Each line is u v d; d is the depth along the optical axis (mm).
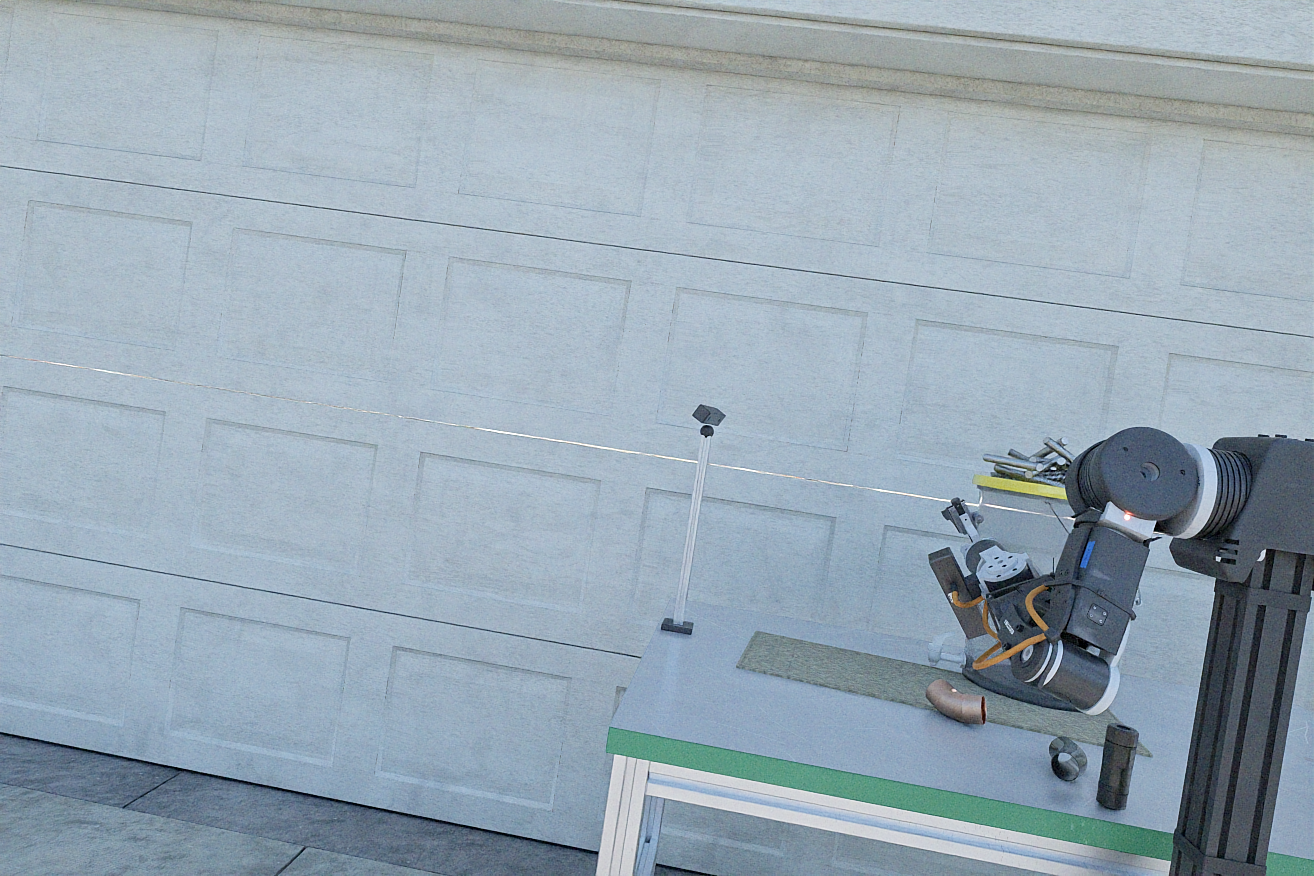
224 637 2365
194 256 2367
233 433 2365
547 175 2269
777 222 2217
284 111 2340
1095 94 2081
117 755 2403
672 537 2240
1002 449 2157
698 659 1490
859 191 2189
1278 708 899
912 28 1947
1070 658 855
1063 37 1896
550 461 2270
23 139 2416
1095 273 2134
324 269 2332
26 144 2415
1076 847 1053
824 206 2198
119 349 2389
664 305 2240
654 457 2242
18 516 2422
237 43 2350
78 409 2410
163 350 2376
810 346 2204
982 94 2119
